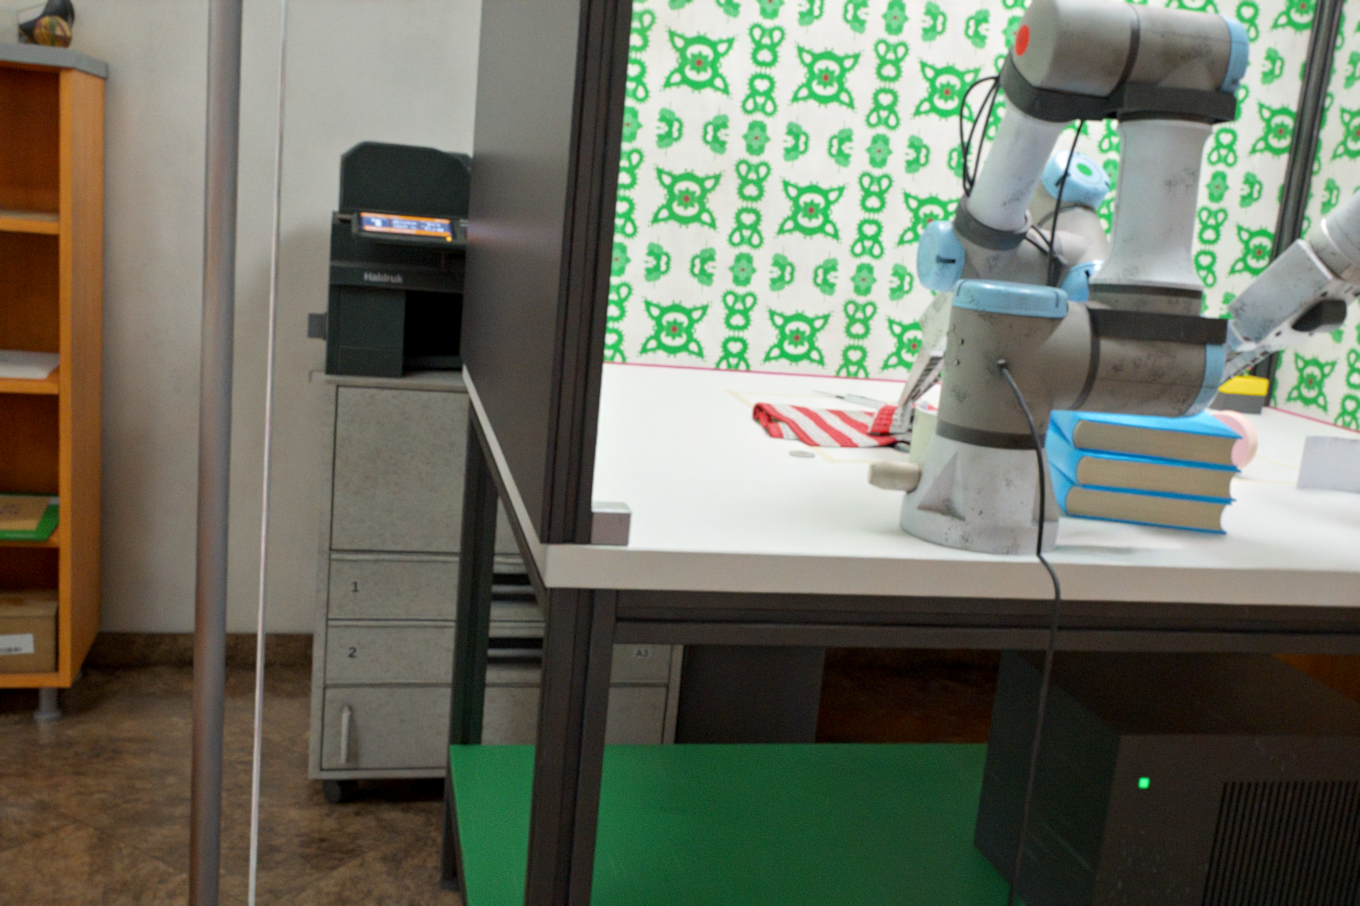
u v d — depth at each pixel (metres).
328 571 2.096
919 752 2.067
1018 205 1.136
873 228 1.963
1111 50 1.025
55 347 2.539
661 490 1.155
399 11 2.578
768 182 1.915
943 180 1.970
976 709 2.923
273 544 2.741
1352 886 1.565
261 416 2.680
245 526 2.719
